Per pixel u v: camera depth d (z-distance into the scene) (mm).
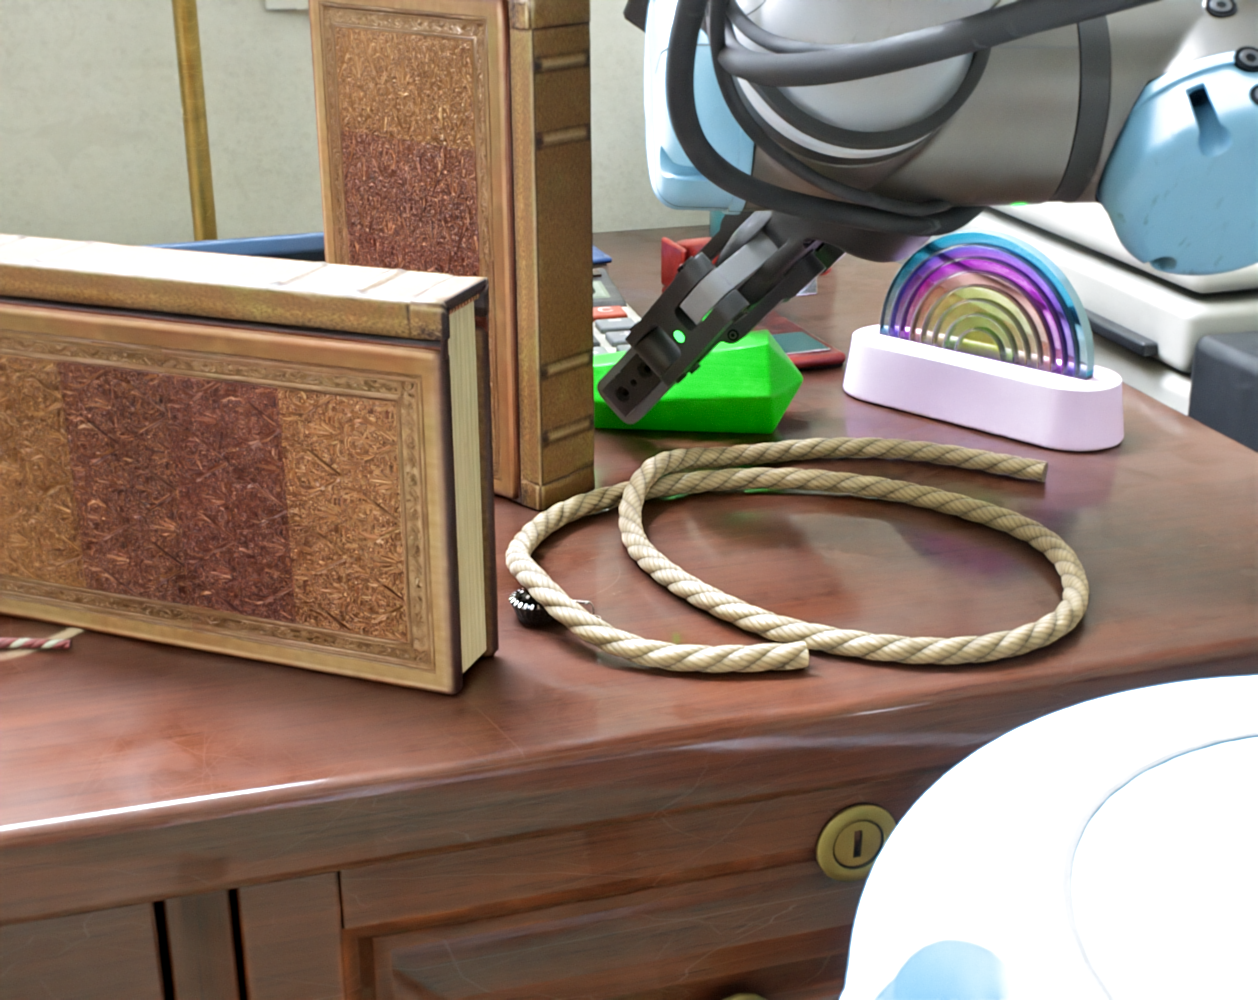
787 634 507
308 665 495
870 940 120
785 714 473
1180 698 147
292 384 464
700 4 341
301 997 484
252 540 487
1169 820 129
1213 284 780
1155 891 120
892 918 120
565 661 502
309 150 991
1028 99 440
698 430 691
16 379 497
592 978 512
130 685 489
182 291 466
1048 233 924
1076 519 603
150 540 500
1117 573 559
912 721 484
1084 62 440
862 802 517
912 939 117
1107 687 500
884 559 571
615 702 478
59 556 515
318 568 482
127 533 502
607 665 500
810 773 480
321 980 484
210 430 479
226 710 475
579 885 498
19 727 467
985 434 687
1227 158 433
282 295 455
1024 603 538
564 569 564
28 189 955
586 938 511
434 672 480
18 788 437
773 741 473
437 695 483
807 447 656
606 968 513
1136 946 115
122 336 478
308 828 440
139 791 435
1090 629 520
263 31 961
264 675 495
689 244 853
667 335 630
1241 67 431
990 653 497
